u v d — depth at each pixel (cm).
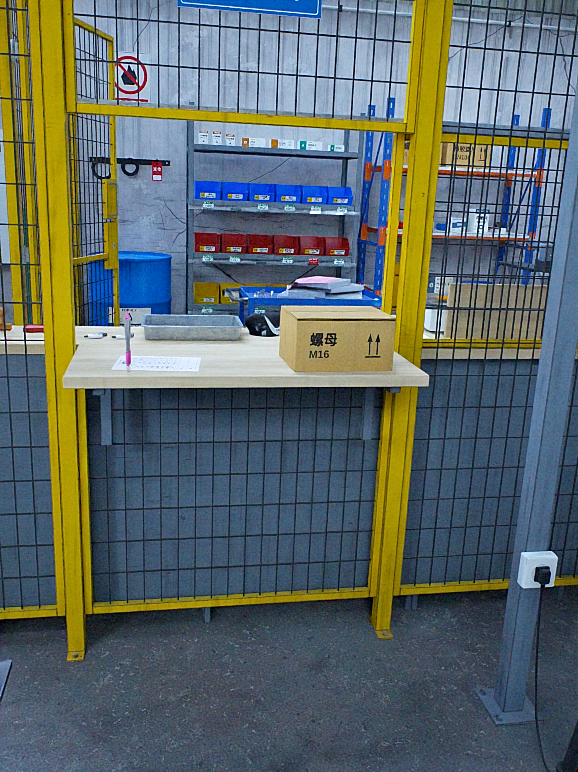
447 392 223.4
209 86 513.2
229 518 213.1
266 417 206.8
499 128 199.7
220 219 538.8
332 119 187.5
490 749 183.0
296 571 230.7
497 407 219.4
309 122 186.7
